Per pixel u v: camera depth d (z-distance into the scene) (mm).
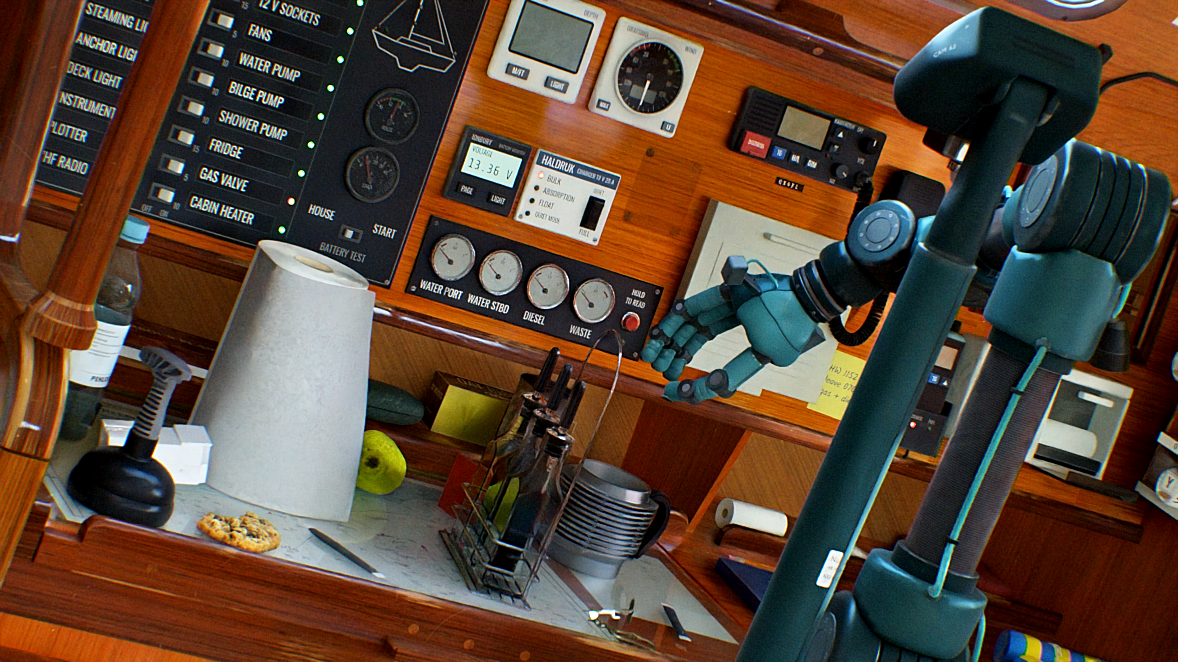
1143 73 3188
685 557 3503
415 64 3225
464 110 3264
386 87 3217
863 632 2695
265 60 3155
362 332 3059
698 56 3352
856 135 3455
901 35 3106
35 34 2774
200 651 2823
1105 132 3255
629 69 3320
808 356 3475
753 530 3628
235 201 3175
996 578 3905
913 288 2513
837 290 2964
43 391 2545
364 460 3196
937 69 2490
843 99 3454
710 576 3466
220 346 3059
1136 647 3710
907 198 3478
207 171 3155
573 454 3763
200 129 3142
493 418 3621
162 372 2817
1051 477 3690
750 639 2581
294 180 3197
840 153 3451
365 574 2958
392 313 3270
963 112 2522
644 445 3759
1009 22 2478
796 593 2559
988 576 3898
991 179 2492
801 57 3112
